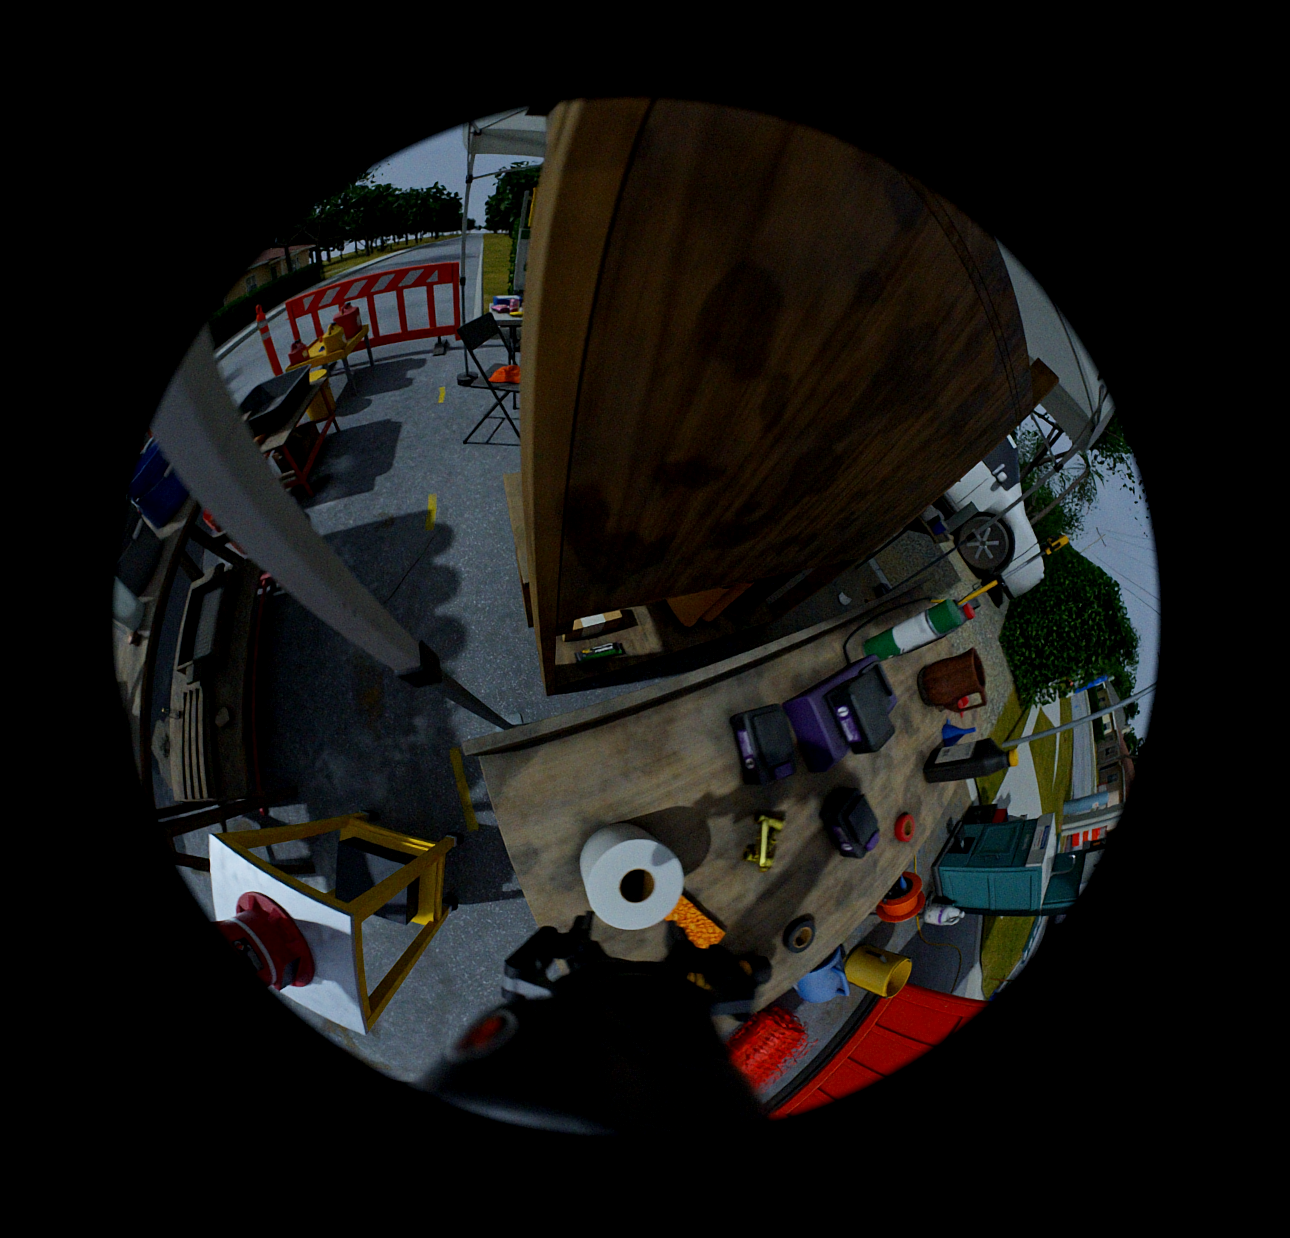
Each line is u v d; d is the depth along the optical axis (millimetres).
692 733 461
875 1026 497
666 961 112
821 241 112
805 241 114
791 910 355
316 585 143
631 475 317
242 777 488
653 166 64
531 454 248
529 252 135
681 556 534
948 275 109
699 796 419
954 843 1307
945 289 127
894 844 444
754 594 1296
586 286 134
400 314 1841
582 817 368
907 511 746
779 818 405
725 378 233
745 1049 515
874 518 700
